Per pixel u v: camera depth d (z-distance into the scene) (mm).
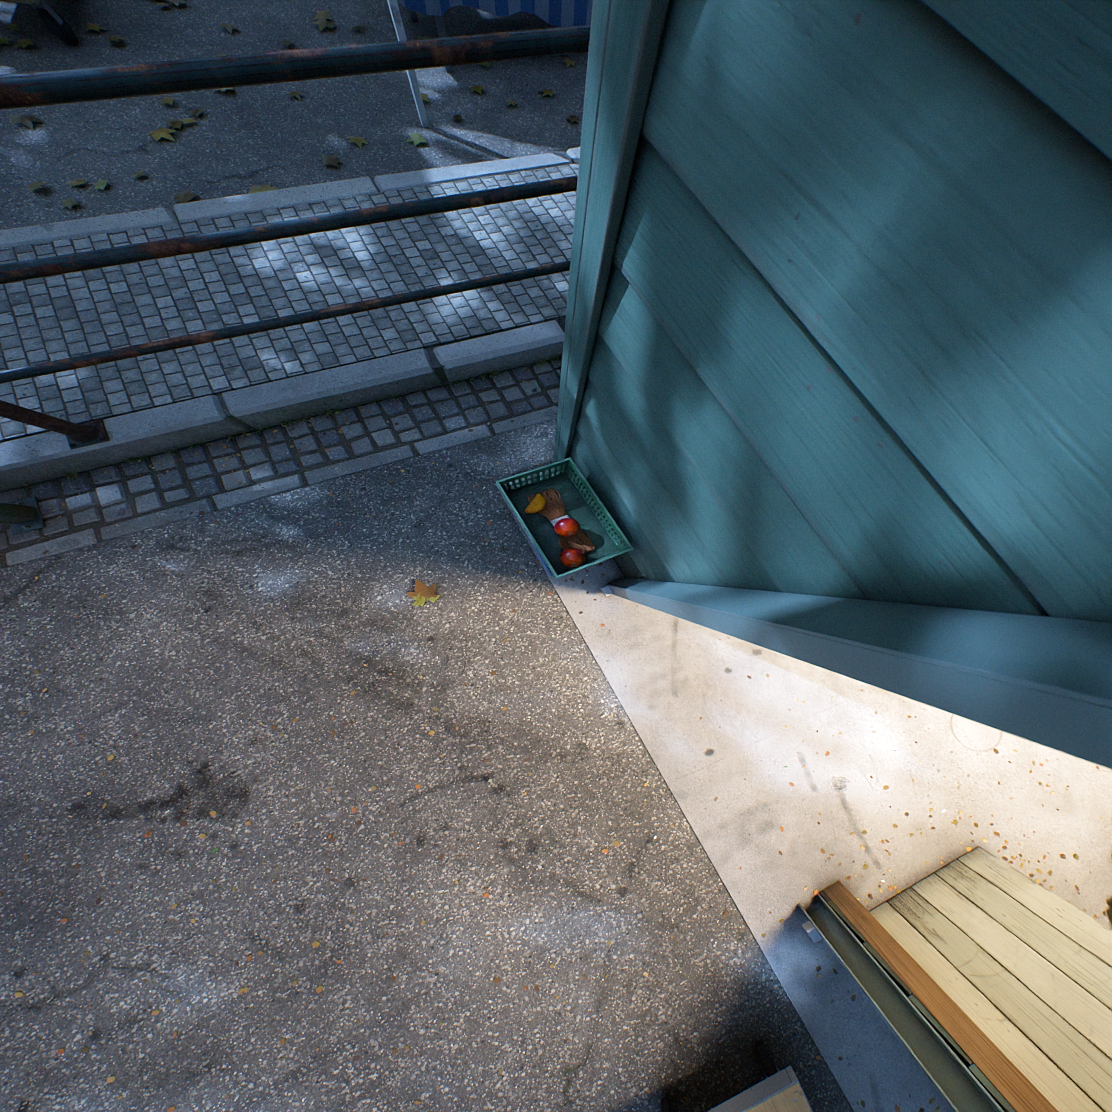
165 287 1379
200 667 1161
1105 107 124
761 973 1077
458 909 1056
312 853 1062
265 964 990
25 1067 903
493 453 1439
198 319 1355
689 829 1159
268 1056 944
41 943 963
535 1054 989
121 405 1245
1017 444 190
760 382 322
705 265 313
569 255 1590
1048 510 192
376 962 1011
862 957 982
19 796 1039
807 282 241
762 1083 920
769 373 310
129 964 967
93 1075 909
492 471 1419
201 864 1034
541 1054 990
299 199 1540
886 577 306
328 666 1193
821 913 1112
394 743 1151
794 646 343
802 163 212
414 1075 958
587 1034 1009
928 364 206
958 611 255
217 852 1044
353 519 1325
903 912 1104
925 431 223
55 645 1143
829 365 263
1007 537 213
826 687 1306
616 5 243
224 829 1059
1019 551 211
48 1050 914
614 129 298
